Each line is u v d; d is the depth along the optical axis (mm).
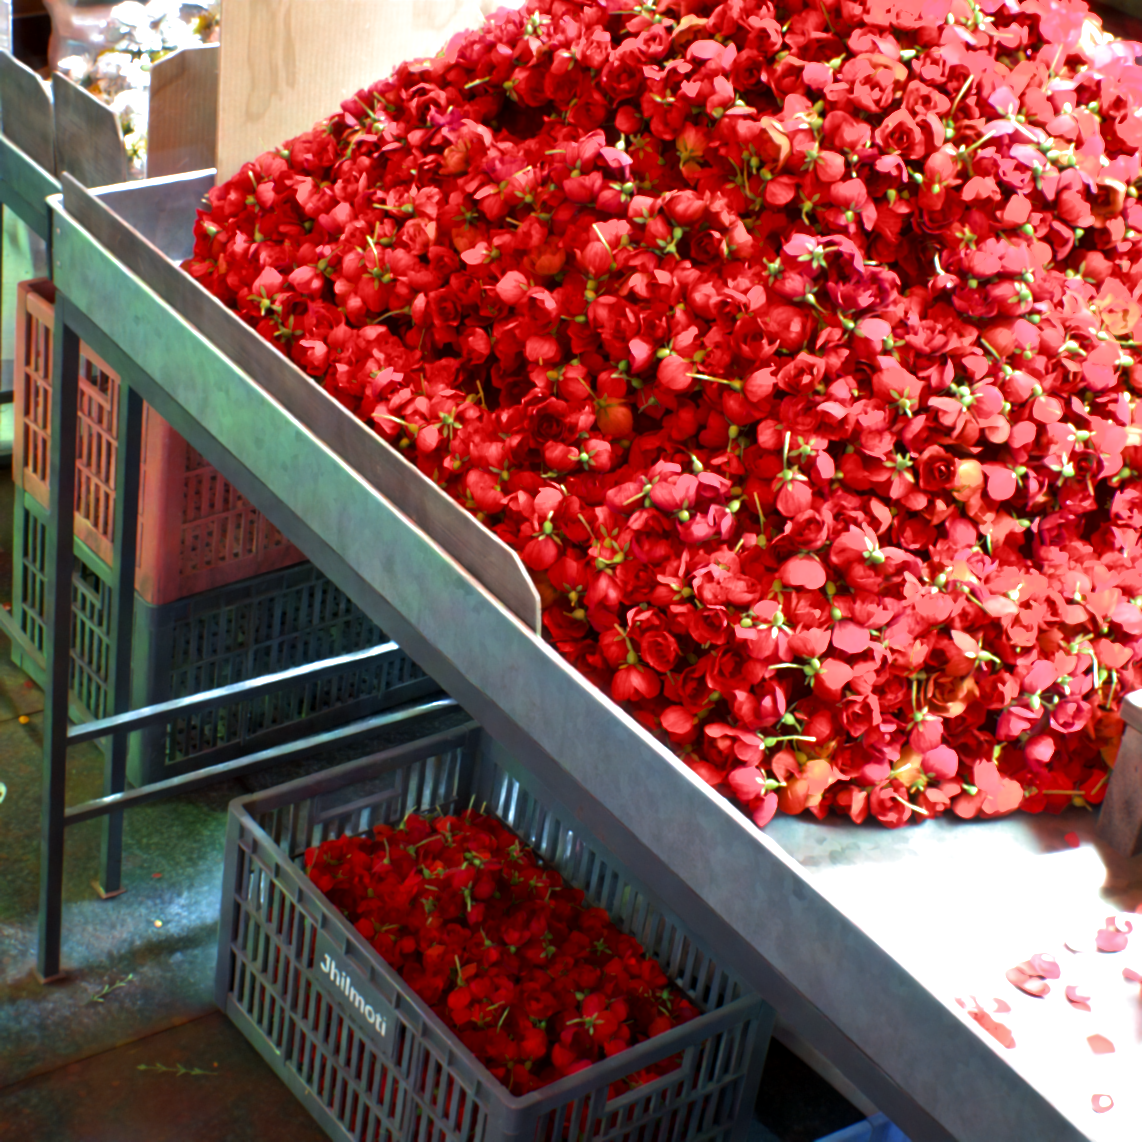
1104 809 1654
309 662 3071
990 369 1695
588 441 1720
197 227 2162
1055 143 1802
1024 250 1700
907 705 1640
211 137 2364
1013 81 1814
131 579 2591
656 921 2533
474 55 1979
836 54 1812
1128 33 5882
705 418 1719
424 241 1881
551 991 2420
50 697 2471
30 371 2929
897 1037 1416
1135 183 1829
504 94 1986
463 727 2708
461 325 1876
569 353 1813
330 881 2556
